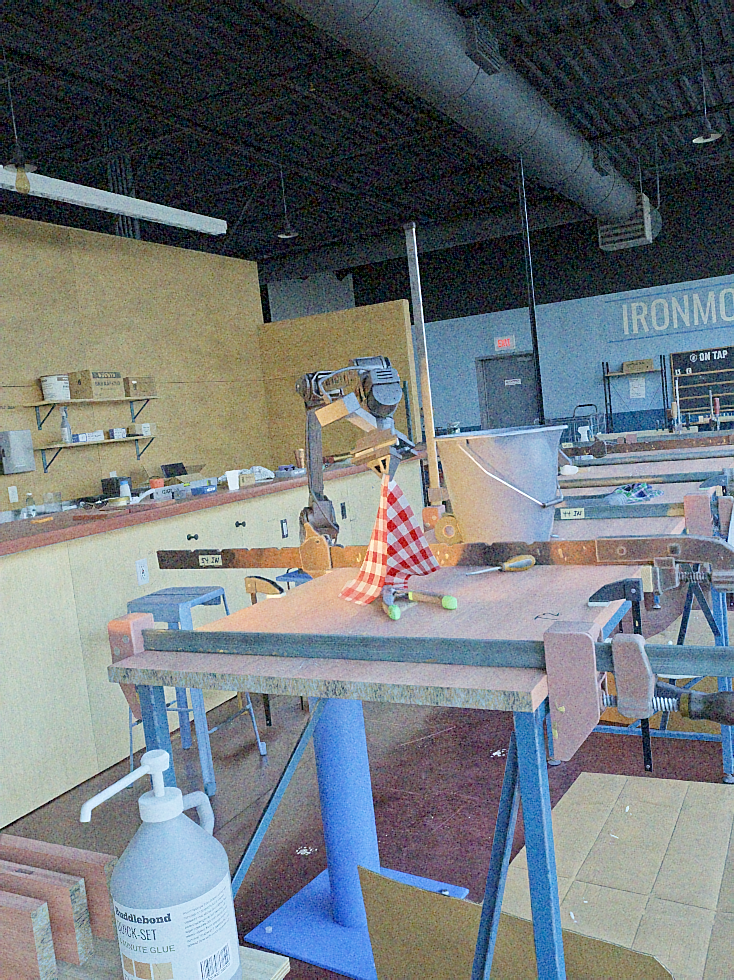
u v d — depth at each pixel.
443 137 8.837
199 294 8.124
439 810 3.030
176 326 7.807
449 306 13.255
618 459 3.886
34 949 1.096
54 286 6.572
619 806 2.908
